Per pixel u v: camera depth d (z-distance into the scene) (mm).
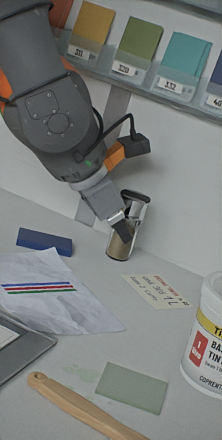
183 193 1263
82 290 1104
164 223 1290
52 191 1368
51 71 1002
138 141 1165
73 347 953
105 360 945
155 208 1291
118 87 1267
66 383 876
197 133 1228
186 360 954
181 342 1043
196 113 1213
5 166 1398
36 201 1388
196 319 944
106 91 1279
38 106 1011
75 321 1014
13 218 1287
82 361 929
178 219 1277
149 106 1253
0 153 1396
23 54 988
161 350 1007
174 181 1265
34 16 990
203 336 923
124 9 1224
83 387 878
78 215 1356
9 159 1391
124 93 1265
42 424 794
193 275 1271
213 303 901
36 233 1224
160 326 1069
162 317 1097
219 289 925
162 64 1198
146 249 1316
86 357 940
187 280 1245
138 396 882
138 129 1270
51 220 1325
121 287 1152
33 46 989
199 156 1236
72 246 1245
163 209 1285
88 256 1225
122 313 1074
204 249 1270
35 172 1374
